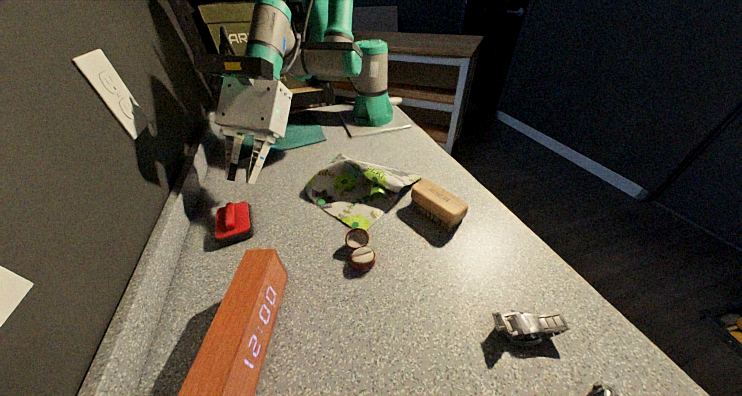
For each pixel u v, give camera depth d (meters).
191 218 0.468
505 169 2.112
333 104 0.975
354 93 2.055
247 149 0.657
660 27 1.497
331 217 0.462
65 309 0.239
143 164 0.402
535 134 2.459
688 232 1.556
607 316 0.317
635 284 1.302
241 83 0.423
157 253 0.353
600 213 1.697
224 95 0.435
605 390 0.222
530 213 1.711
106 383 0.239
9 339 0.195
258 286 0.281
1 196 0.212
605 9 1.724
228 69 0.377
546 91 2.262
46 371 0.213
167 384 0.273
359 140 0.685
